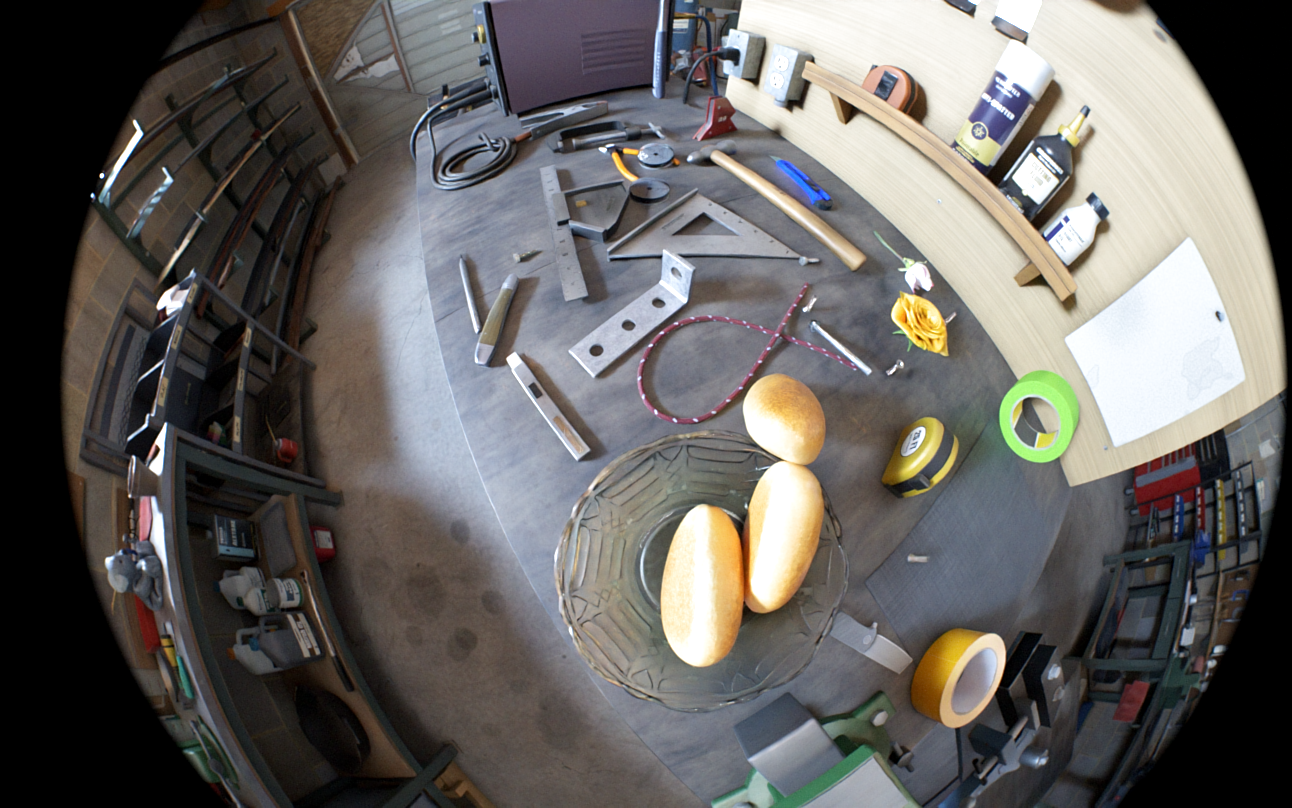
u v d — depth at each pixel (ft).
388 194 5.861
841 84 1.068
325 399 3.779
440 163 1.599
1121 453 0.665
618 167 1.530
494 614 3.039
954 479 1.010
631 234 1.258
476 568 3.230
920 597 0.837
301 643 1.421
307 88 3.270
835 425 1.072
